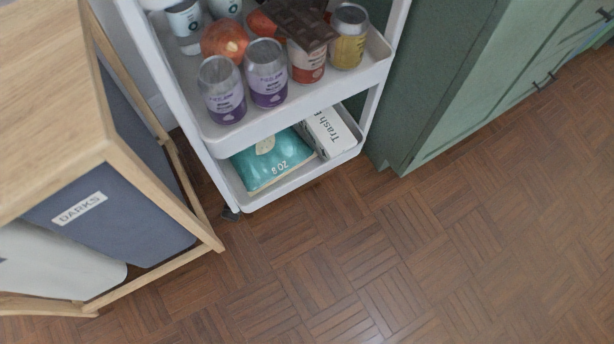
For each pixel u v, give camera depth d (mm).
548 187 963
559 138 1034
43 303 597
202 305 843
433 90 579
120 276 739
